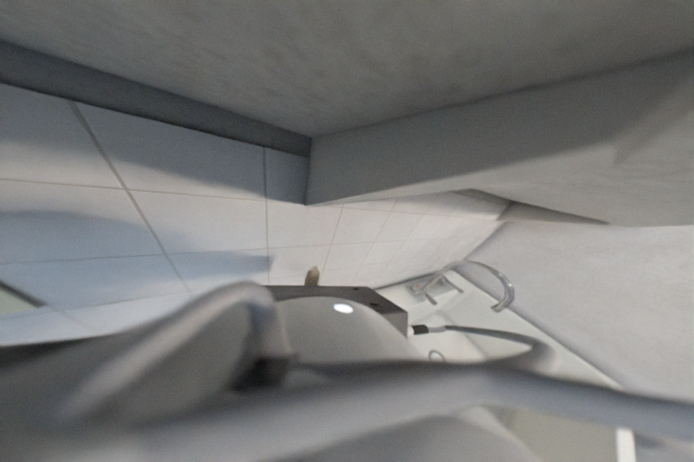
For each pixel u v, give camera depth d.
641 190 0.068
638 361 0.435
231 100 0.090
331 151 0.115
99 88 0.104
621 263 0.456
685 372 0.386
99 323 0.214
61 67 0.094
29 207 0.121
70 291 0.173
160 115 0.121
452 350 0.689
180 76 0.069
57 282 0.162
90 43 0.056
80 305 0.187
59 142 0.107
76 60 0.086
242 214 0.192
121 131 0.115
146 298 0.217
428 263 0.631
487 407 0.528
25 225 0.127
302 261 0.300
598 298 0.489
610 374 0.471
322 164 0.136
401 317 0.091
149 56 0.055
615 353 0.464
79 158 0.115
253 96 0.072
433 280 0.641
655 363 0.416
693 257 0.378
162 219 0.162
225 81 0.061
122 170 0.128
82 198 0.129
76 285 0.171
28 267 0.145
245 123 0.143
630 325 0.445
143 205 0.148
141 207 0.149
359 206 0.263
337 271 0.380
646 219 0.162
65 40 0.059
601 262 0.484
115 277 0.182
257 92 0.065
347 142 0.090
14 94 0.091
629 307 0.446
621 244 0.456
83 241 0.148
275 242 0.242
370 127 0.069
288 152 0.173
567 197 0.145
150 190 0.143
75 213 0.134
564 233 0.545
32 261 0.143
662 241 0.408
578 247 0.520
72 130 0.106
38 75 0.093
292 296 0.106
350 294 0.123
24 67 0.090
